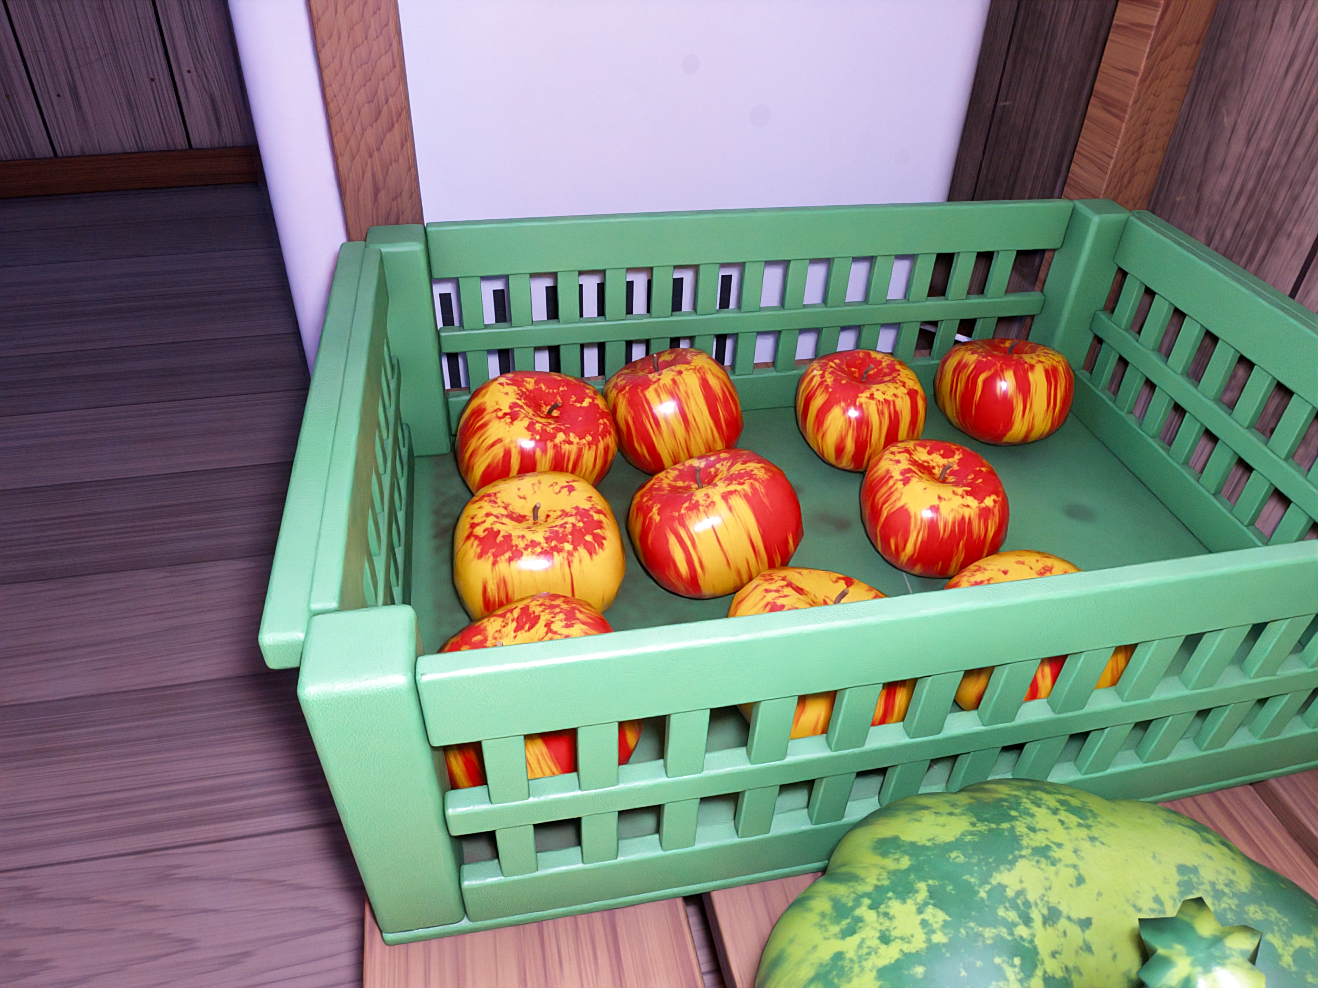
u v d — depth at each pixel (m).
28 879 0.457
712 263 0.527
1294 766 0.385
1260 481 0.461
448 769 0.326
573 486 0.427
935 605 0.263
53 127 1.205
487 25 0.529
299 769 0.520
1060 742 0.326
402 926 0.311
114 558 0.656
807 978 0.219
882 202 0.658
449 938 0.323
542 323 0.532
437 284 0.622
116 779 0.508
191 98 1.224
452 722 0.248
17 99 1.173
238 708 0.553
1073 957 0.210
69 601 0.619
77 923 0.440
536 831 0.349
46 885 0.455
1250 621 0.301
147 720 0.542
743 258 0.529
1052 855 0.227
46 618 0.605
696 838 0.320
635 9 0.541
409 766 0.256
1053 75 0.728
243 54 0.521
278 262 1.080
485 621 0.363
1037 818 0.240
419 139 0.561
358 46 0.447
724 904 0.337
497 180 0.587
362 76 0.456
